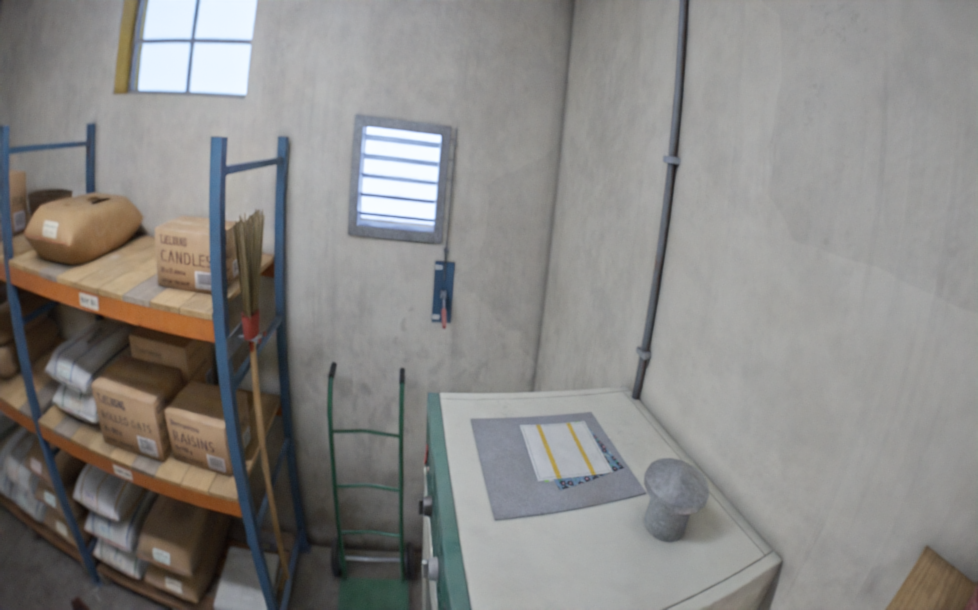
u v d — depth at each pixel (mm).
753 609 531
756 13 744
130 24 1366
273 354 1708
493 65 1807
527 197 1931
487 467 784
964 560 183
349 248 1748
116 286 927
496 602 490
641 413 1045
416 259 1834
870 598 320
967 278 289
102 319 1385
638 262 1206
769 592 531
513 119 1864
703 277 906
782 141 682
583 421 984
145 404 1012
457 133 1808
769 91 717
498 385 2025
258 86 1545
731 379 772
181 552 1120
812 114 605
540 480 763
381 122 1706
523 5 1803
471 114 1812
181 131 1461
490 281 1939
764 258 718
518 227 1939
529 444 872
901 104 412
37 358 1045
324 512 1872
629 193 1289
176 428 1087
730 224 827
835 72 547
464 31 1753
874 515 370
